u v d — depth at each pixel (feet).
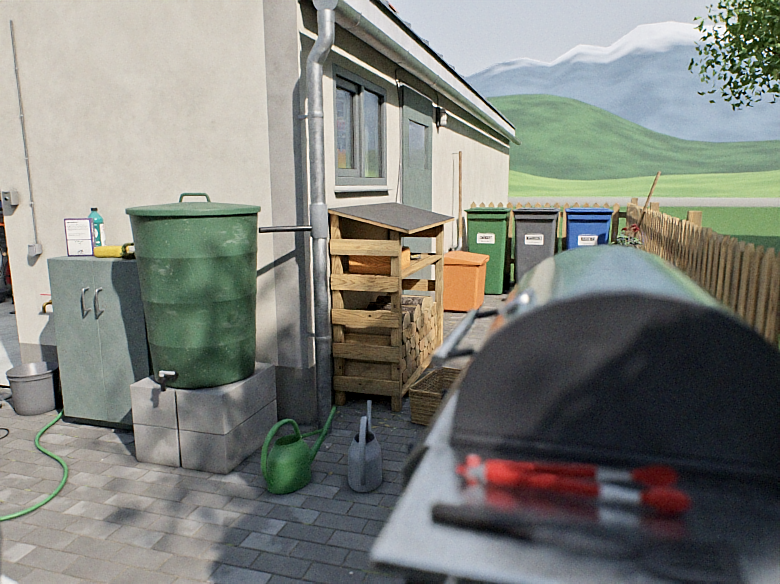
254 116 9.820
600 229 21.242
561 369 2.761
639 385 2.672
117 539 7.176
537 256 22.051
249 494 8.204
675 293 2.650
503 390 2.861
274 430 8.090
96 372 10.150
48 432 10.333
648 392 2.666
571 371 2.750
